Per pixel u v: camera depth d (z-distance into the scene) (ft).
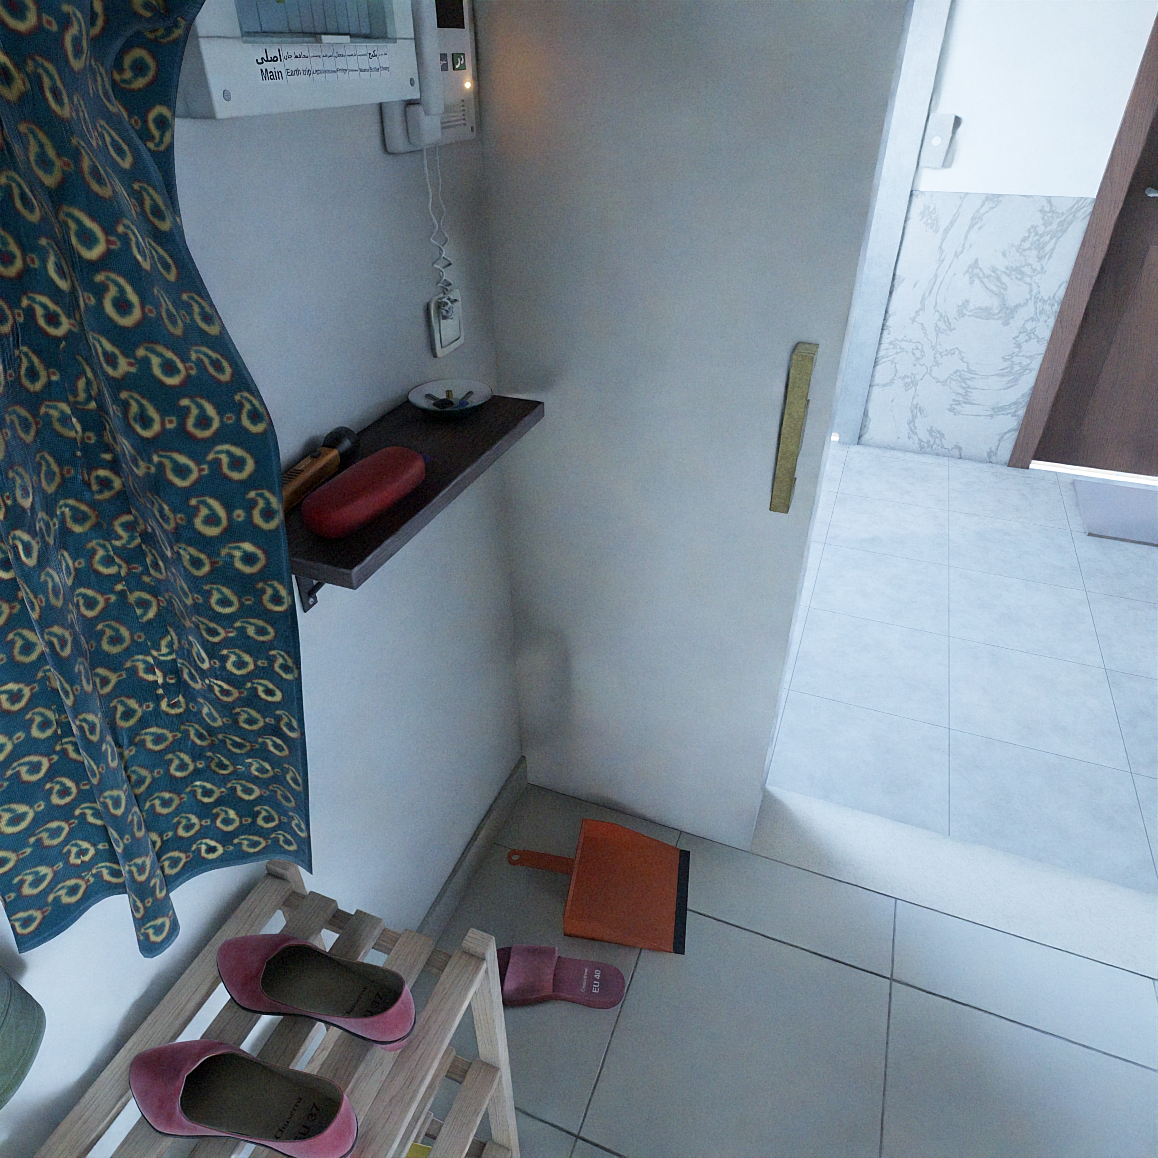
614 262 3.679
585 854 5.494
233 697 2.172
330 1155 2.145
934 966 4.807
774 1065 4.352
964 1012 4.578
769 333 3.583
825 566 8.510
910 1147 4.021
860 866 5.394
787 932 5.004
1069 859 5.424
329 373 2.944
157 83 1.820
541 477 4.487
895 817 5.736
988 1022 4.530
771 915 5.103
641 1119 4.140
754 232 3.383
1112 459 10.185
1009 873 5.335
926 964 4.818
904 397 10.519
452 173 3.446
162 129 1.878
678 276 3.602
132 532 1.940
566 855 5.501
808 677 7.019
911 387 10.419
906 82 8.965
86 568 1.944
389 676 3.817
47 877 2.199
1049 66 8.260
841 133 3.076
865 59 2.925
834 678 7.003
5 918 2.138
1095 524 9.104
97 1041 2.536
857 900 5.185
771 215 3.323
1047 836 5.583
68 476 1.832
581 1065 4.363
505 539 4.799
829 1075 4.306
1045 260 9.125
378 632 3.640
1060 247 9.006
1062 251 9.019
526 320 4.006
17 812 2.059
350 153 2.808
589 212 3.602
